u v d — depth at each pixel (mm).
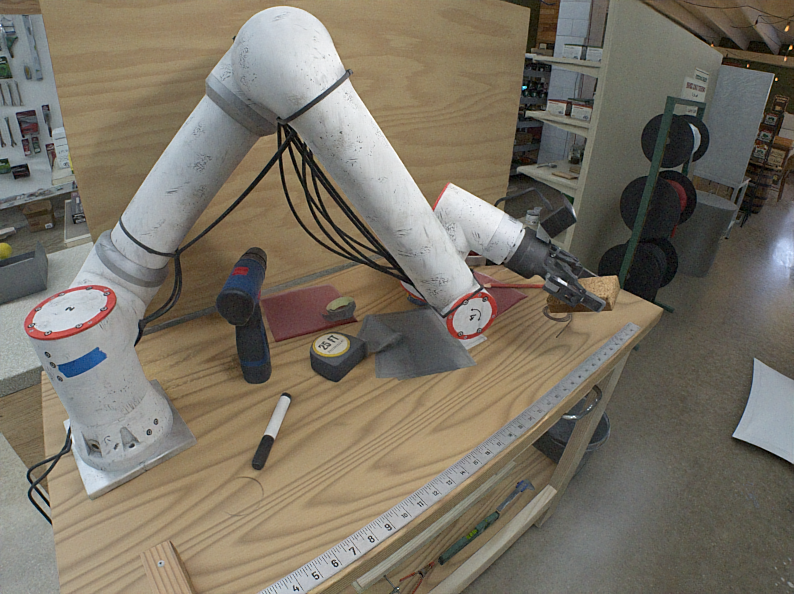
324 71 376
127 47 551
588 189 2083
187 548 416
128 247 511
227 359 712
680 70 2344
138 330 535
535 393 670
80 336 400
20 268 818
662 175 2214
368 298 909
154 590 344
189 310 822
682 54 2275
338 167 432
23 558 1052
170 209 506
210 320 810
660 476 1495
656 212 2009
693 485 1443
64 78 510
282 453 549
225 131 483
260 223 848
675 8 7006
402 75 910
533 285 972
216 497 480
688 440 1651
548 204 596
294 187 864
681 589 1088
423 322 833
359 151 421
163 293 770
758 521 1266
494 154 1239
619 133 2072
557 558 1228
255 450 549
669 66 2200
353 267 1032
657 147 1815
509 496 1190
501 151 1254
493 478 1210
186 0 573
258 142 770
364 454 556
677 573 1138
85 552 387
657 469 1526
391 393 661
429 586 955
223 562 408
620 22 1655
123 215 515
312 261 977
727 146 3209
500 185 1324
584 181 2027
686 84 1700
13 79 3150
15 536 1107
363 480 519
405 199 468
